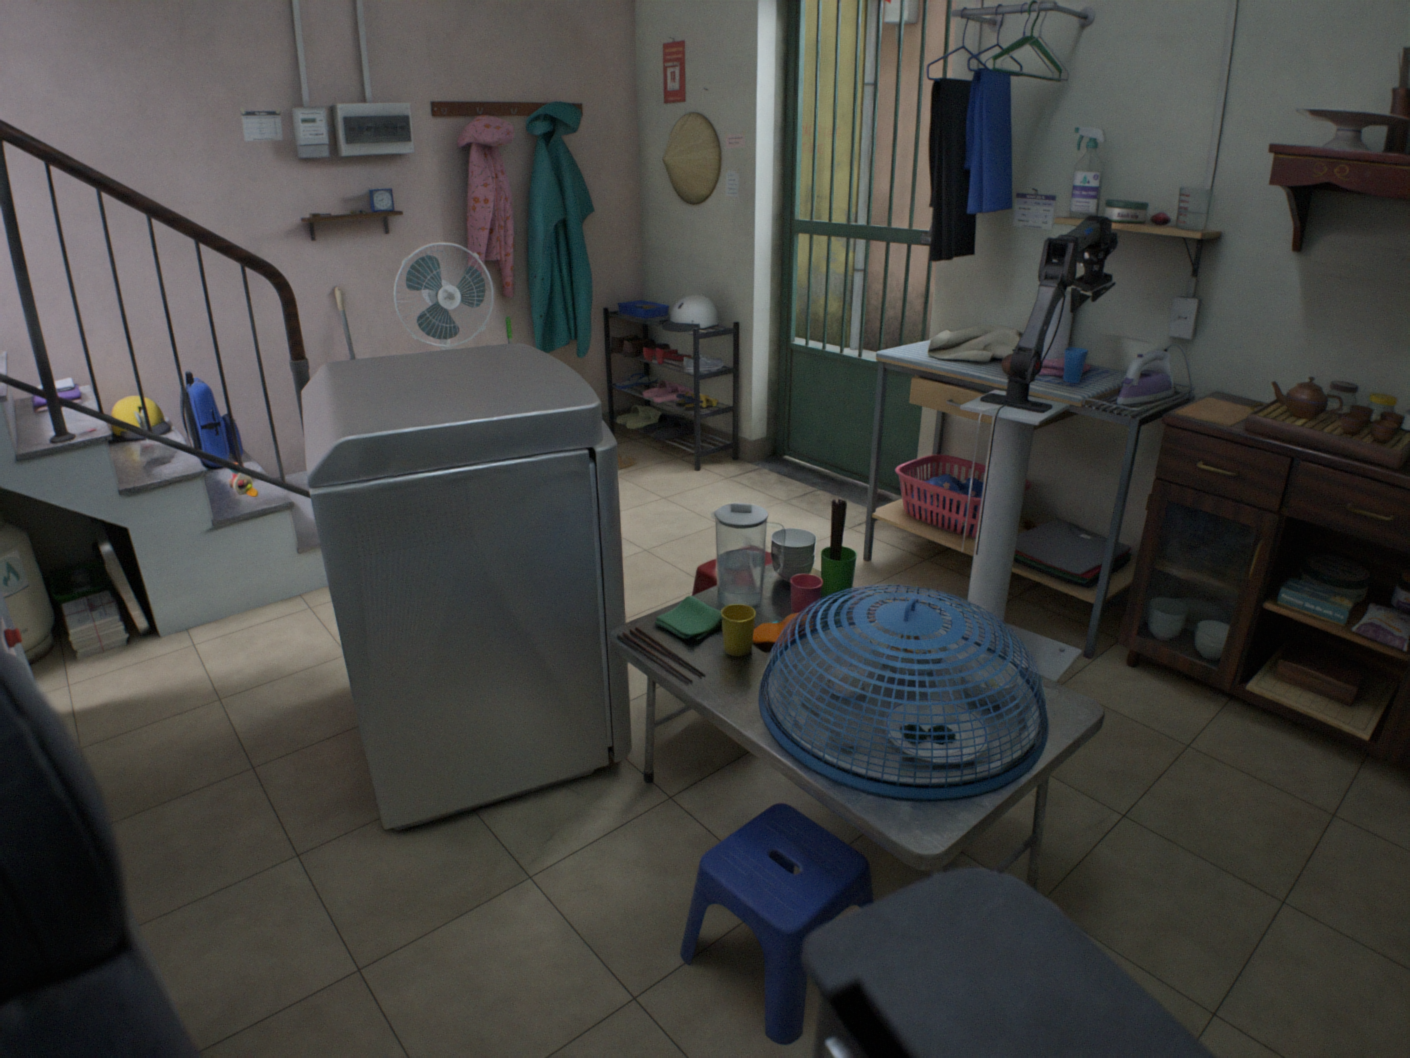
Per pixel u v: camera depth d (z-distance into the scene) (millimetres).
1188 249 2418
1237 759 2206
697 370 4038
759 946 1699
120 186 2310
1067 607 2982
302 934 1695
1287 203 2251
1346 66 2029
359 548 1667
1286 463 2083
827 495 3953
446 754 1929
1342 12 1991
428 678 1839
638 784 2144
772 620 1981
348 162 3473
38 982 153
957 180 2779
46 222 2814
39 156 2145
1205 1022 1498
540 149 3933
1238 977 1585
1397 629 2031
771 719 1603
